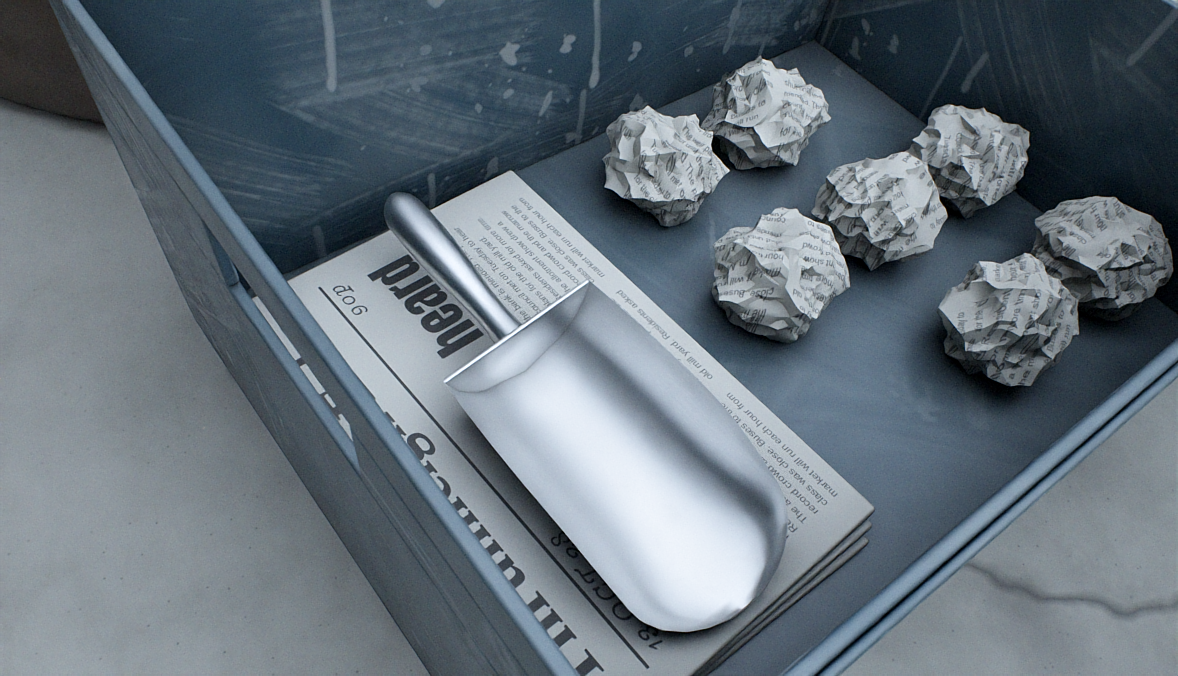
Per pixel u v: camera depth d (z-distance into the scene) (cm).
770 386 46.1
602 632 36.1
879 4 57.9
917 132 59.0
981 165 51.1
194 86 35.5
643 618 35.3
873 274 51.3
